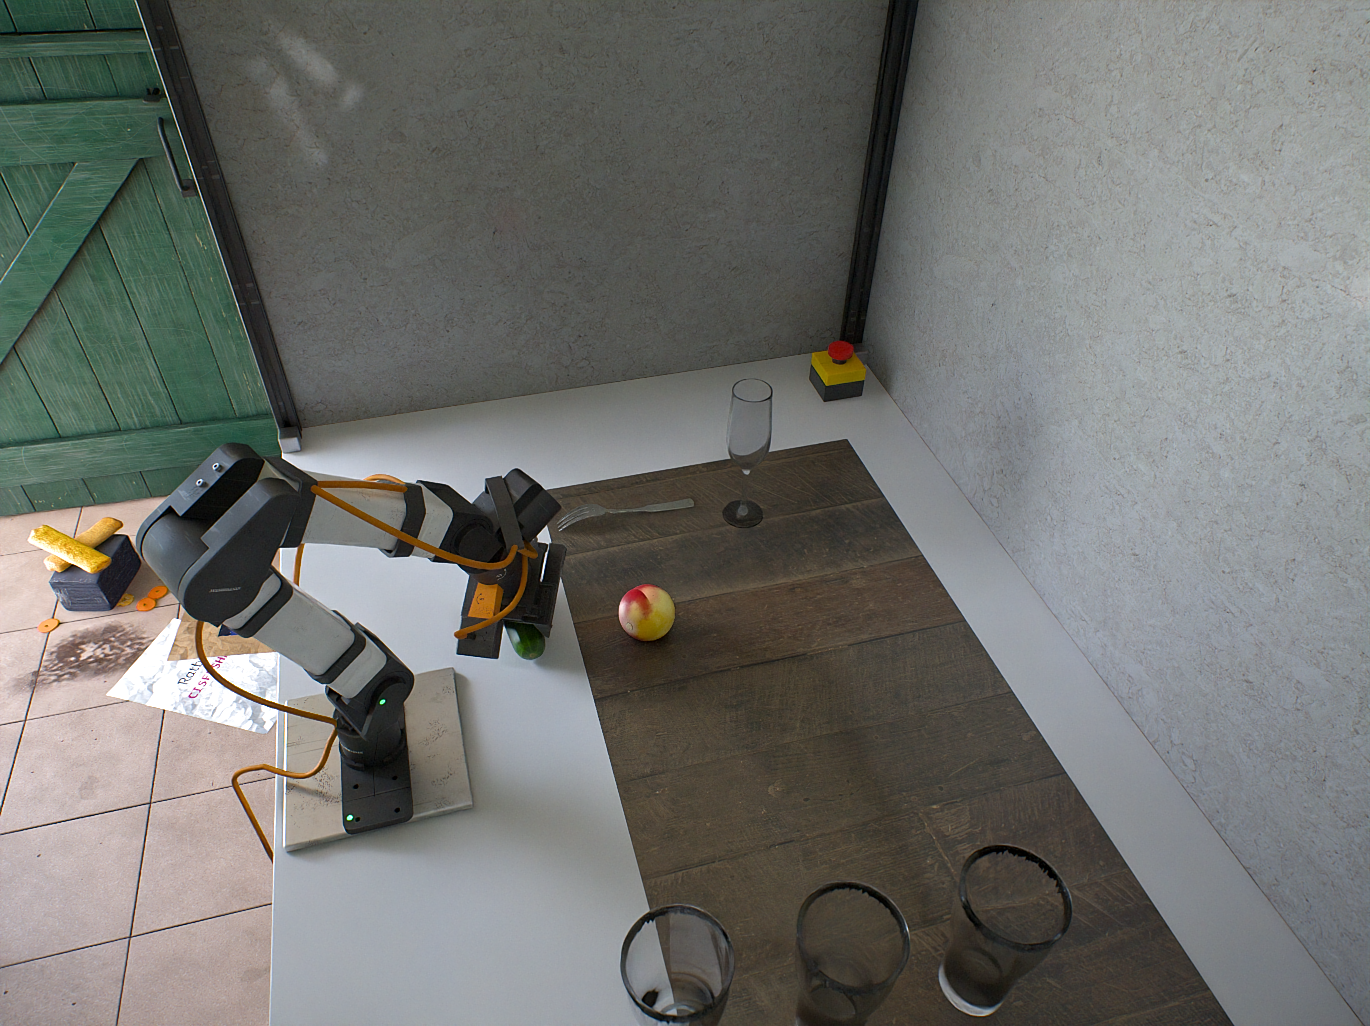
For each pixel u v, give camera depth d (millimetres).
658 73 1338
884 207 1538
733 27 1326
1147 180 989
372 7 1196
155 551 799
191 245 2090
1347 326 804
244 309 1367
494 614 1078
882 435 1553
